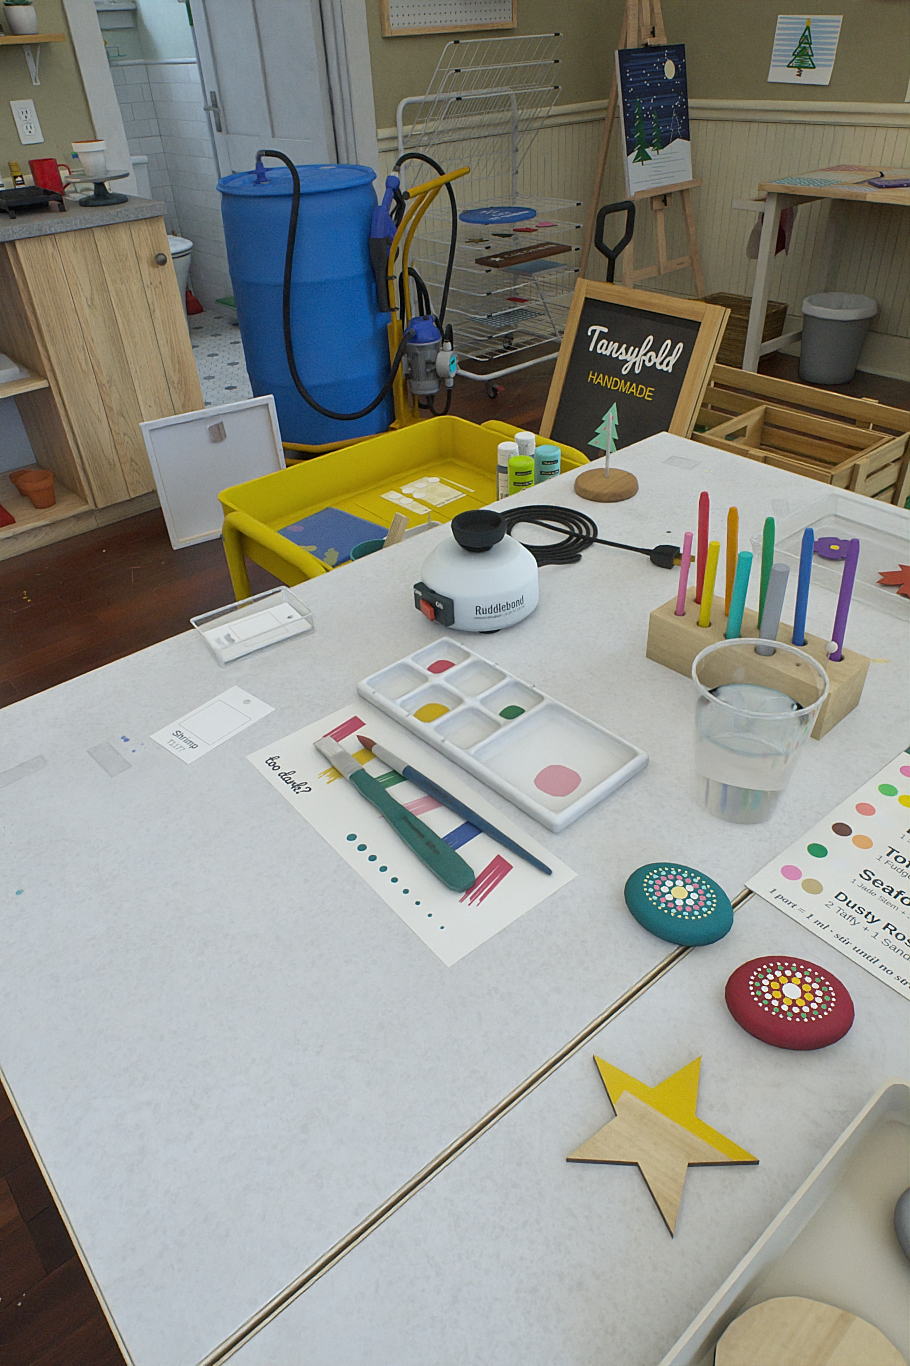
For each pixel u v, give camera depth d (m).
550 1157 0.404
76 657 2.308
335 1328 0.355
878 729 0.629
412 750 0.634
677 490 0.956
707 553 0.676
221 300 4.778
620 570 0.825
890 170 3.322
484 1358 0.344
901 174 3.236
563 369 2.366
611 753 0.616
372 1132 0.417
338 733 0.654
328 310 2.832
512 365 4.073
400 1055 0.447
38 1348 1.088
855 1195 0.381
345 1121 0.422
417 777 0.599
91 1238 0.386
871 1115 0.396
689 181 3.815
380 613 0.785
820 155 3.578
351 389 3.000
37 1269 1.158
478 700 0.656
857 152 3.469
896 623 0.734
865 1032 0.445
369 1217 0.387
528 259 3.539
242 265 2.807
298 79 3.444
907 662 0.690
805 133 3.587
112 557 2.746
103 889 0.544
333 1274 0.370
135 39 4.496
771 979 0.451
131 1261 0.378
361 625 0.771
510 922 0.509
